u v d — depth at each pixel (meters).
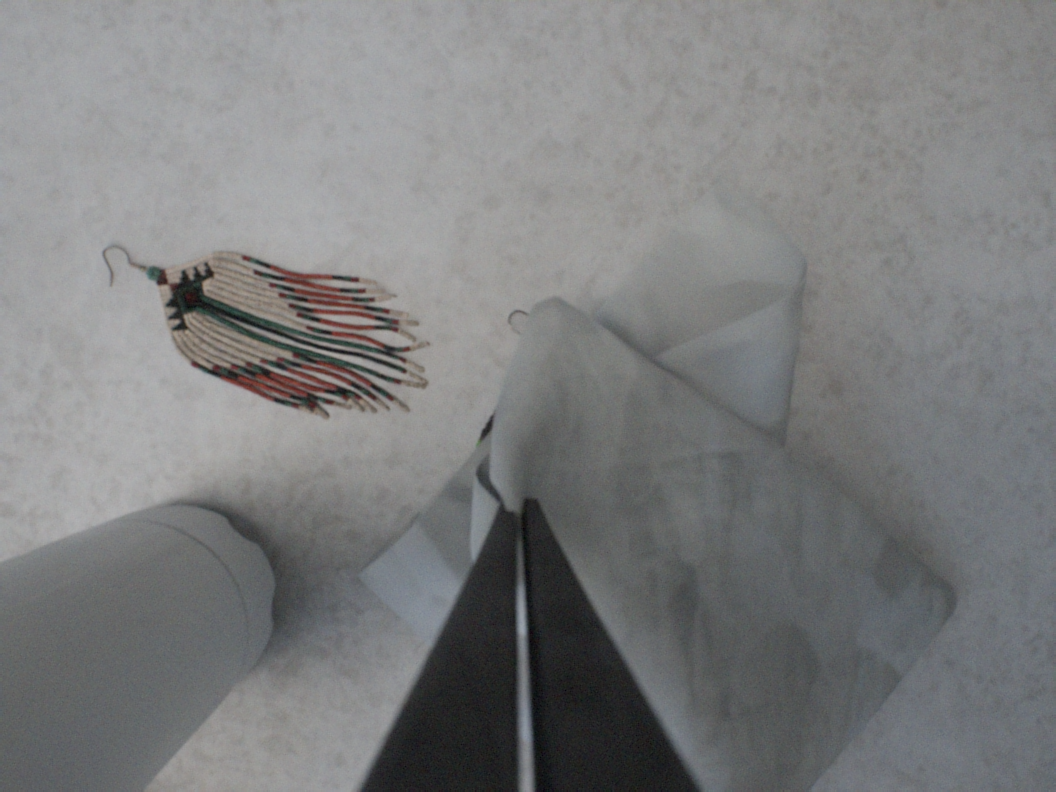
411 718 0.054
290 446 0.191
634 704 0.059
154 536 0.154
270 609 0.180
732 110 0.191
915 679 0.203
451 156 0.188
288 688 0.195
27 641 0.105
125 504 0.190
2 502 0.188
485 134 0.188
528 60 0.188
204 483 0.191
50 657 0.106
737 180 0.192
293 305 0.187
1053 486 0.201
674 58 0.189
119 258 0.186
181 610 0.139
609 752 0.052
